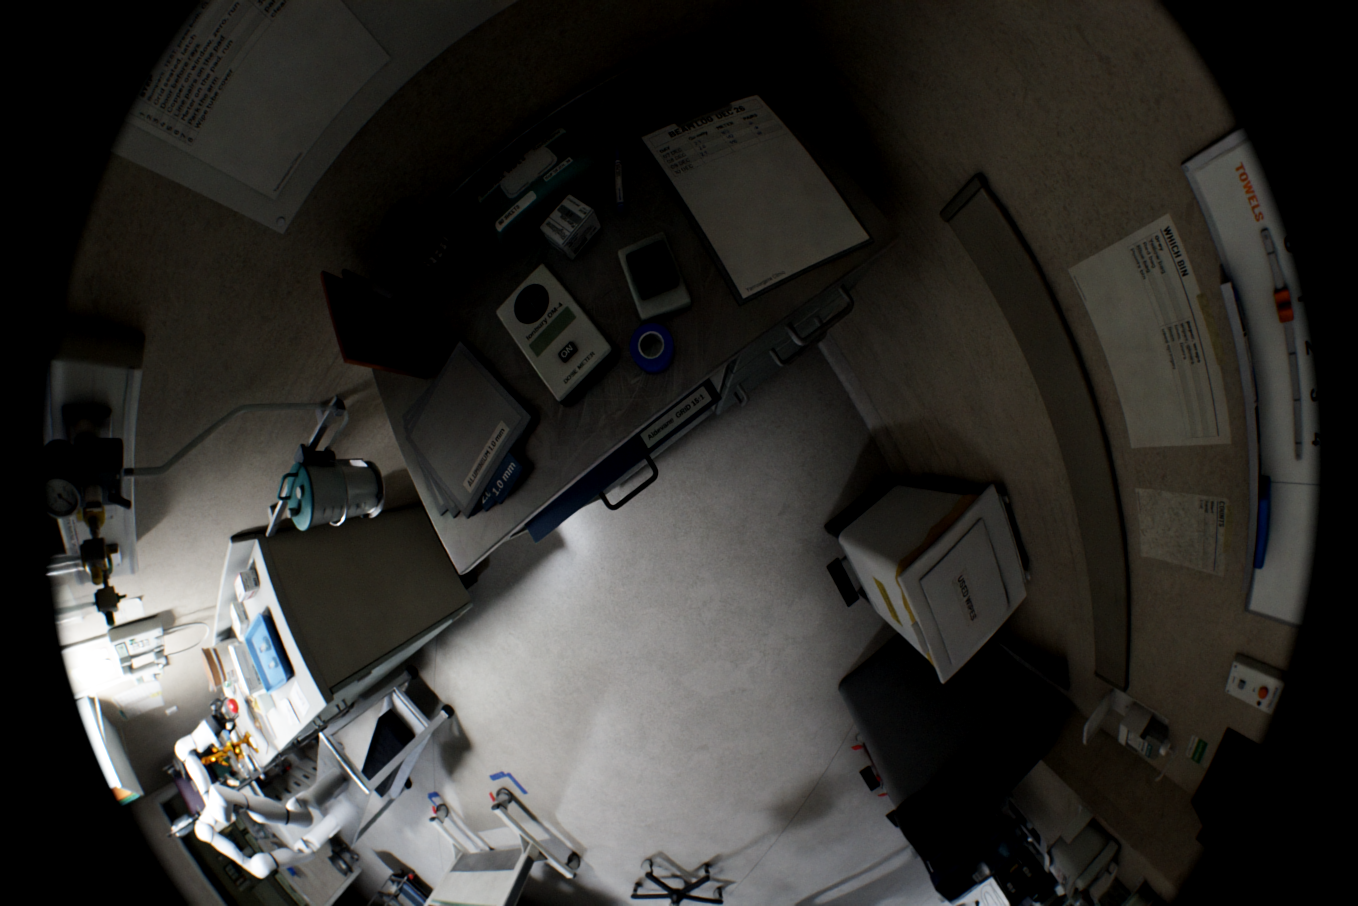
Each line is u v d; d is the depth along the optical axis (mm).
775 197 420
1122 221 159
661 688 1352
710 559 1335
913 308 721
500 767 1413
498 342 450
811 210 417
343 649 646
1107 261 213
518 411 427
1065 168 202
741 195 423
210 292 162
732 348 431
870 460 1293
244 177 121
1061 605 576
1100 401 326
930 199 478
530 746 1397
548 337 414
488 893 896
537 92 352
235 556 450
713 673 1338
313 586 647
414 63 197
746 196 422
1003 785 552
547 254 445
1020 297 397
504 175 399
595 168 416
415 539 1171
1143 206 115
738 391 942
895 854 1279
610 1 264
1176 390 162
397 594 951
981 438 713
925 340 745
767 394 1316
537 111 383
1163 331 160
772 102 421
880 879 1283
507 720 1402
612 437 441
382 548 987
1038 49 115
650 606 1350
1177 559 192
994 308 487
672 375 436
